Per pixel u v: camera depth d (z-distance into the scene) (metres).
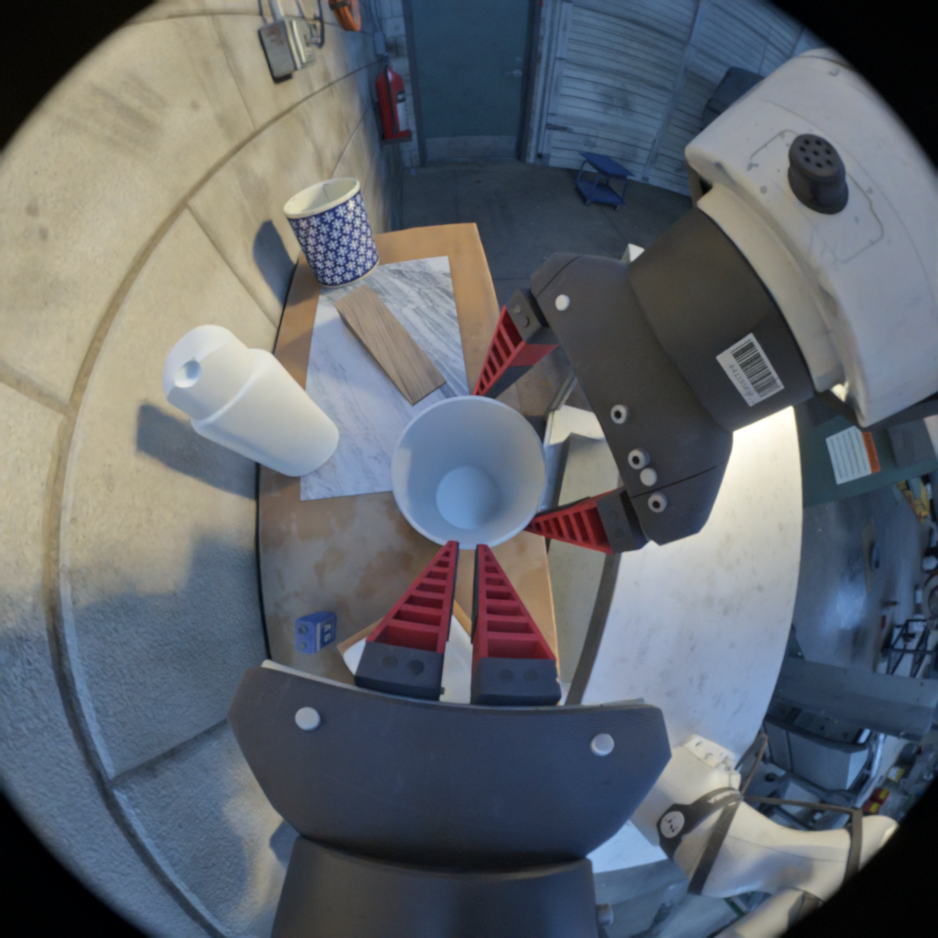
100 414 0.095
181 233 0.133
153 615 0.117
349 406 0.286
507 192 1.902
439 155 2.066
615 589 0.333
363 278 0.331
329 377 0.295
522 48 0.894
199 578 0.169
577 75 1.052
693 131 1.283
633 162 1.888
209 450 0.201
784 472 0.362
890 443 0.324
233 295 0.222
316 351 0.304
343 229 0.254
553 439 1.194
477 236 0.350
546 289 0.102
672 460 0.079
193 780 0.083
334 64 0.276
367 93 0.610
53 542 0.059
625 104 1.245
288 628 0.235
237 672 0.178
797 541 0.331
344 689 0.059
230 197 0.177
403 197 1.902
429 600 0.102
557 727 0.054
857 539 1.124
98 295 0.077
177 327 0.156
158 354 0.140
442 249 0.343
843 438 0.525
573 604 0.945
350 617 0.239
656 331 0.061
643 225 1.827
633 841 0.211
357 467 0.271
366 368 0.296
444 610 0.095
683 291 0.051
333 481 0.268
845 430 0.512
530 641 0.086
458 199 1.868
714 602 0.320
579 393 1.407
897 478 0.300
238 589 0.212
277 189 0.259
